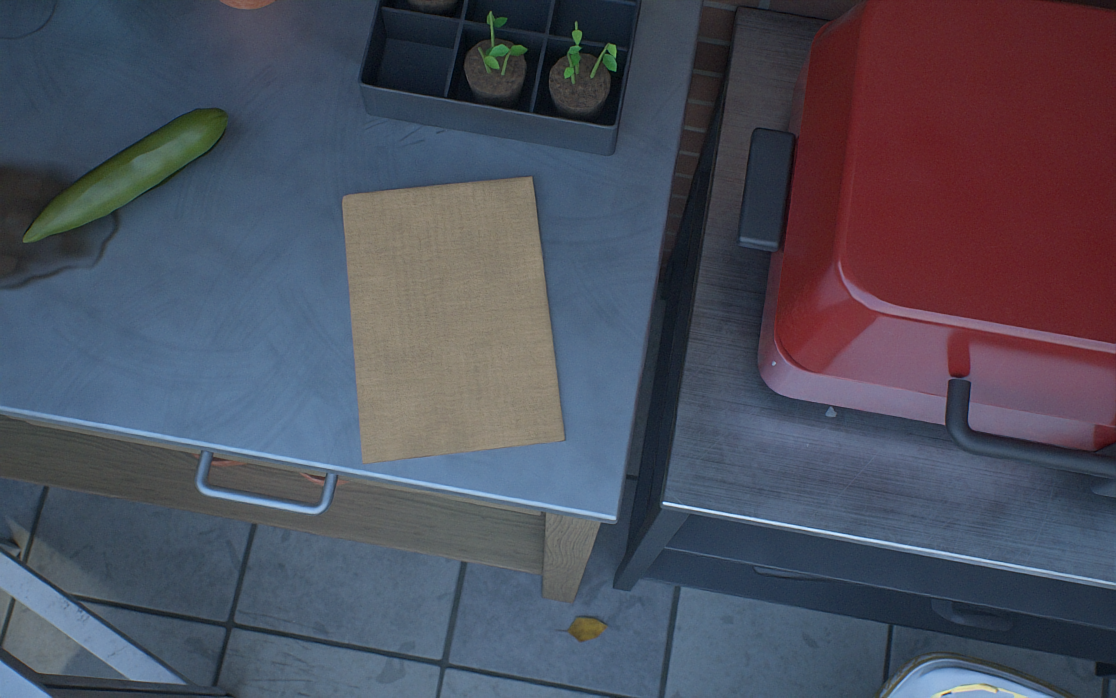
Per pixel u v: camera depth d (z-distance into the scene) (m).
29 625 1.705
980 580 1.294
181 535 1.744
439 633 1.715
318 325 0.937
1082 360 0.840
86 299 0.939
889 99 0.873
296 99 0.989
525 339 0.934
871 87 0.876
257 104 0.987
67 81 0.989
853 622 1.732
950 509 1.010
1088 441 0.962
